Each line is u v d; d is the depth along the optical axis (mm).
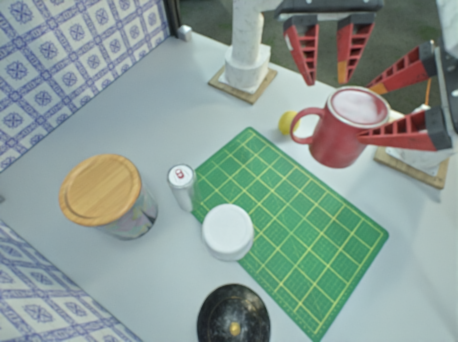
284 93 754
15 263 394
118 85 765
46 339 270
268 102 735
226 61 697
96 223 378
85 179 420
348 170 619
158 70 802
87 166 432
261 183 596
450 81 229
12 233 516
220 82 757
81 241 526
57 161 625
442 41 264
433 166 605
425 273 500
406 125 258
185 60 828
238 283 461
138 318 457
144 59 829
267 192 584
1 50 493
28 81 563
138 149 646
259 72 709
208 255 514
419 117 245
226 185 592
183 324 452
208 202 570
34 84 577
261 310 421
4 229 506
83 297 447
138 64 816
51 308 338
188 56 839
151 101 733
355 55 328
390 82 310
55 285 416
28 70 552
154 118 700
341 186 597
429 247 526
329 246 522
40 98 604
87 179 420
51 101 631
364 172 617
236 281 489
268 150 644
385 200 579
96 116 701
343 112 305
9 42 498
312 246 522
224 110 717
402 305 471
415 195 586
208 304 426
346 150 328
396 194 587
